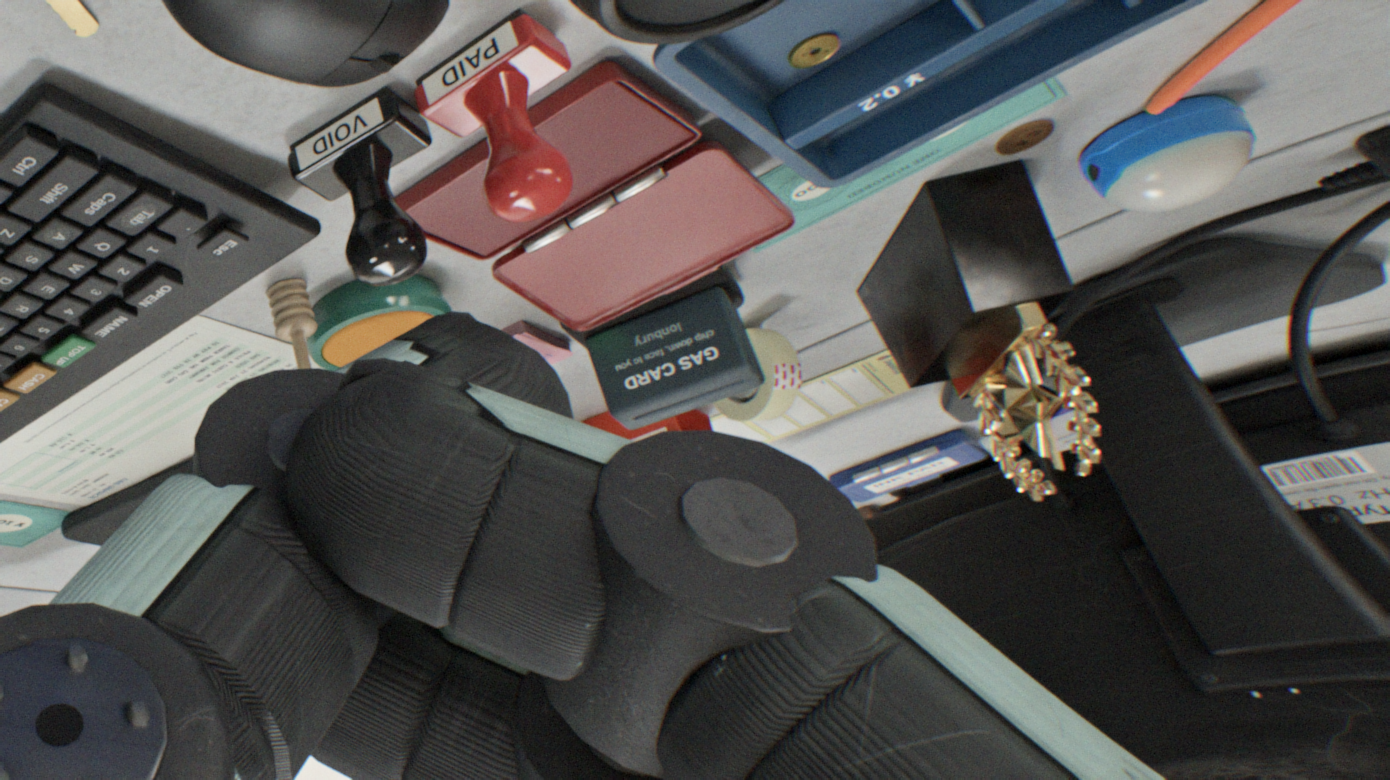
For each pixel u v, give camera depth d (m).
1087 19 0.454
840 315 0.716
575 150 0.498
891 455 0.989
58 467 0.760
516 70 0.432
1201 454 0.676
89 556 0.942
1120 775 0.076
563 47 0.436
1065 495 0.739
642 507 0.094
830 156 0.522
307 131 0.475
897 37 0.457
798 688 0.083
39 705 0.093
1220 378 0.938
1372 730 0.640
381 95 0.456
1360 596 0.633
